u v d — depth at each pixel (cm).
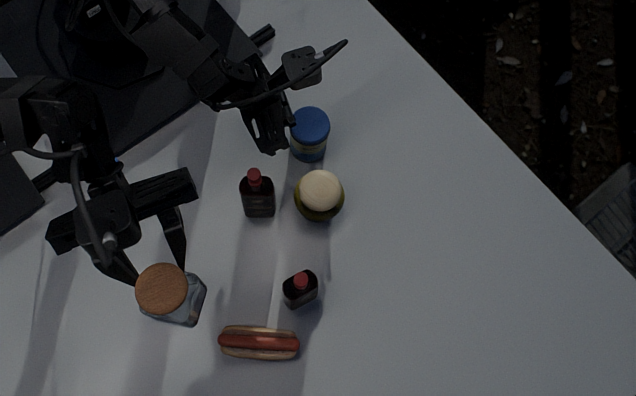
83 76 93.9
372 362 85.2
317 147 88.7
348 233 91.3
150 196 52.2
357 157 95.5
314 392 83.4
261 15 103.4
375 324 87.0
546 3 209.0
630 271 162.6
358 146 96.2
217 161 94.1
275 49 101.3
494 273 90.4
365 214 92.4
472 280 89.9
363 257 90.2
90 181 50.6
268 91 64.0
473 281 89.8
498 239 92.2
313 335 86.0
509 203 94.3
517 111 194.3
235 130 96.0
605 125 194.3
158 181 54.9
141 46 63.2
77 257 87.9
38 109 46.6
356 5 105.1
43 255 87.8
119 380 82.6
